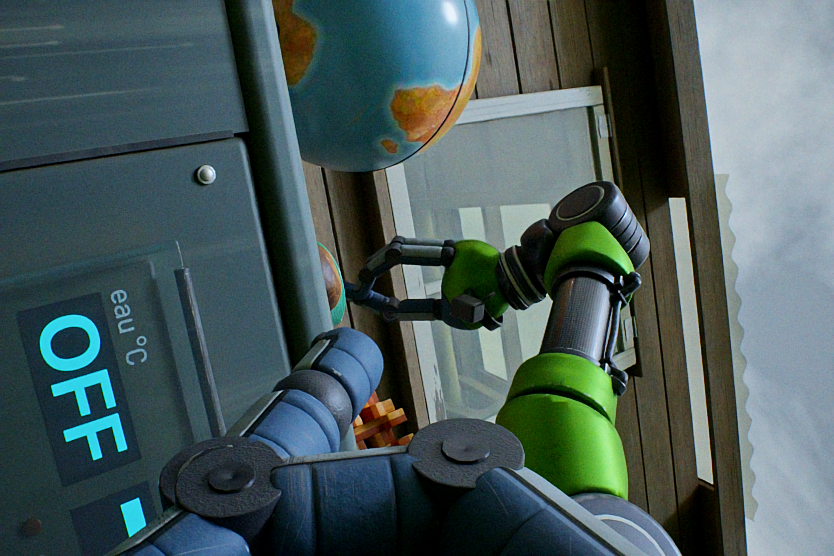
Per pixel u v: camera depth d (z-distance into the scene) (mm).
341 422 145
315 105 607
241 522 93
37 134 325
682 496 1813
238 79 386
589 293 556
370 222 1206
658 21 1644
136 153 355
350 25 577
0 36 314
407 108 620
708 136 1586
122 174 350
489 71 1371
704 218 1600
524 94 1395
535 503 92
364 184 1194
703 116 1576
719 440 1676
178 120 366
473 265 657
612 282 571
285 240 400
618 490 420
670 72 1549
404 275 1225
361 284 681
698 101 1568
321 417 137
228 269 385
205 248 377
